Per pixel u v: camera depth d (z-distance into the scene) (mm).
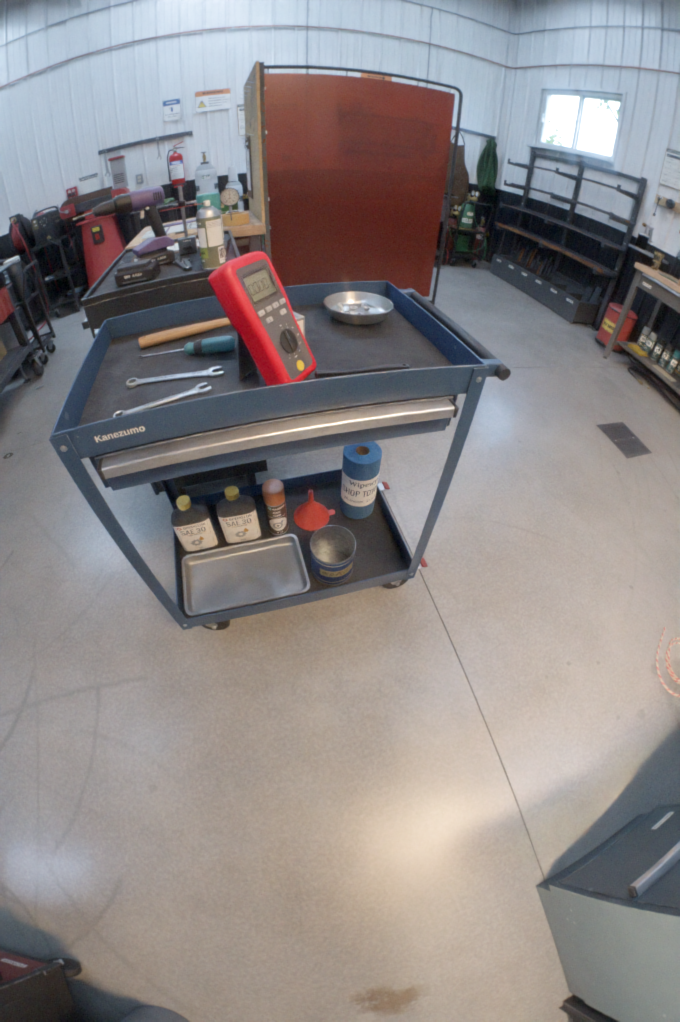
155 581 804
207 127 2472
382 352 697
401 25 1753
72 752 869
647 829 568
